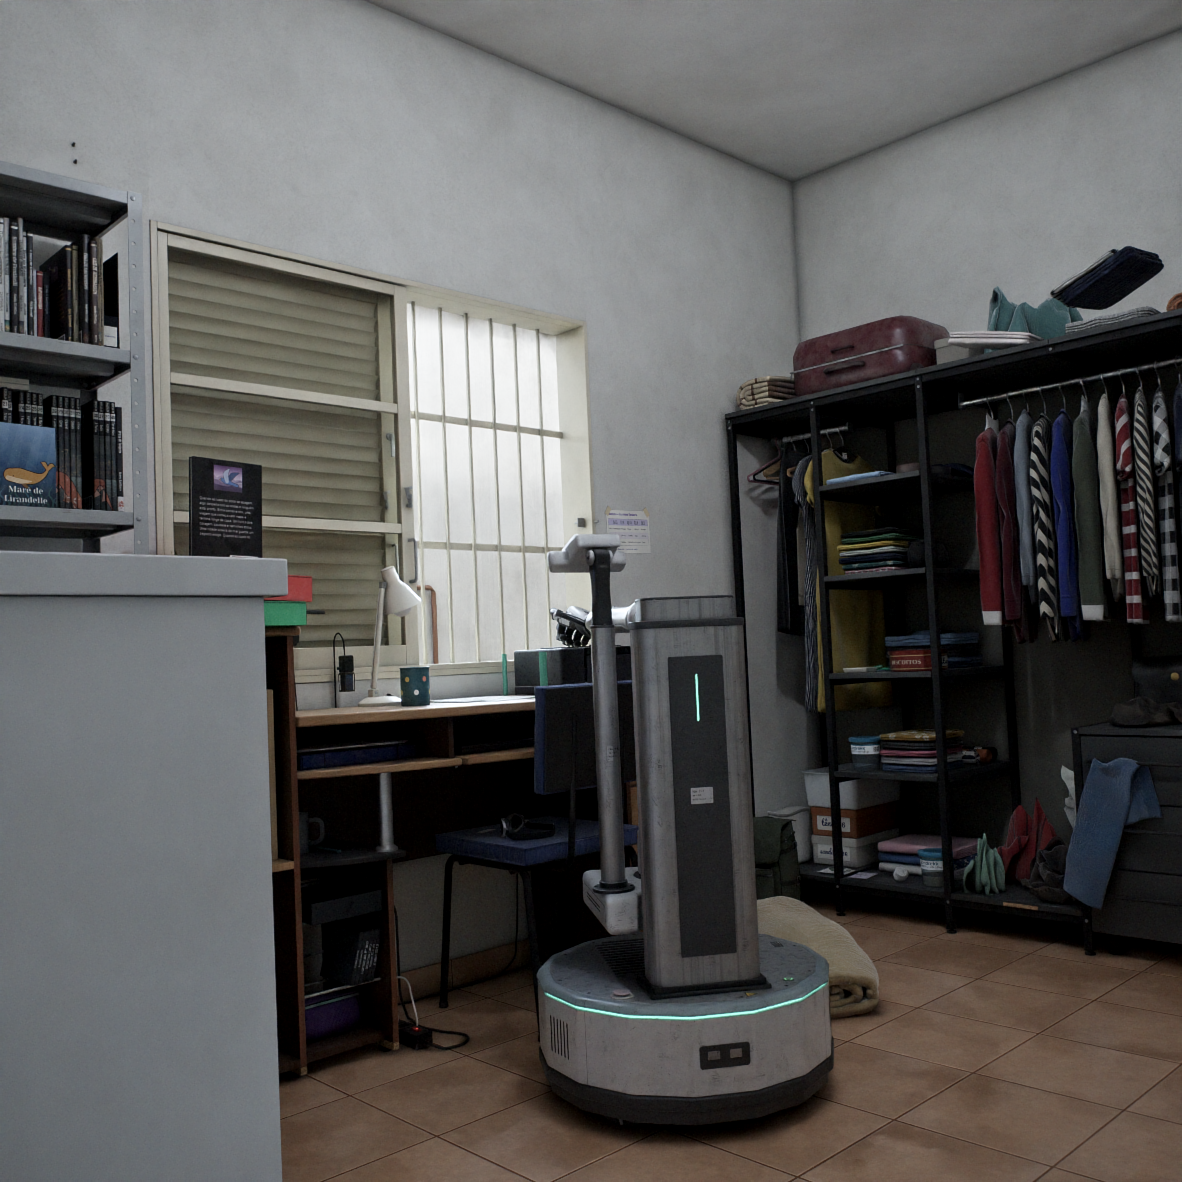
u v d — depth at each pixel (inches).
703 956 88.70
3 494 87.99
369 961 107.46
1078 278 132.48
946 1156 81.09
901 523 170.92
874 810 164.77
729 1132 86.86
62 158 104.93
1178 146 143.22
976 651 159.17
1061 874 136.55
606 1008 87.21
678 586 160.52
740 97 156.78
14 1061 24.75
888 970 127.84
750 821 90.39
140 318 95.35
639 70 148.29
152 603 27.59
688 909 88.62
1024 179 157.95
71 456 95.37
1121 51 148.10
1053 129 154.95
